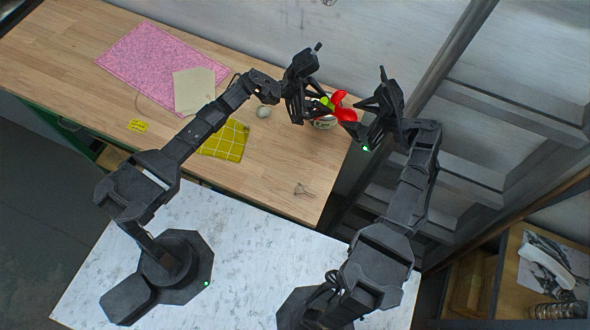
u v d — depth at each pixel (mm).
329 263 919
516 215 1099
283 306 858
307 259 921
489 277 1388
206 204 974
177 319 841
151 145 994
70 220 1763
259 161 989
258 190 950
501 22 719
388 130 710
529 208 1048
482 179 991
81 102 1047
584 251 1251
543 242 1257
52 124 1404
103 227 1756
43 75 1084
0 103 1597
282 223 961
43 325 1545
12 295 1593
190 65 1126
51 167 1885
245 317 851
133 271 885
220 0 1012
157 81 1091
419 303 1672
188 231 929
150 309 839
